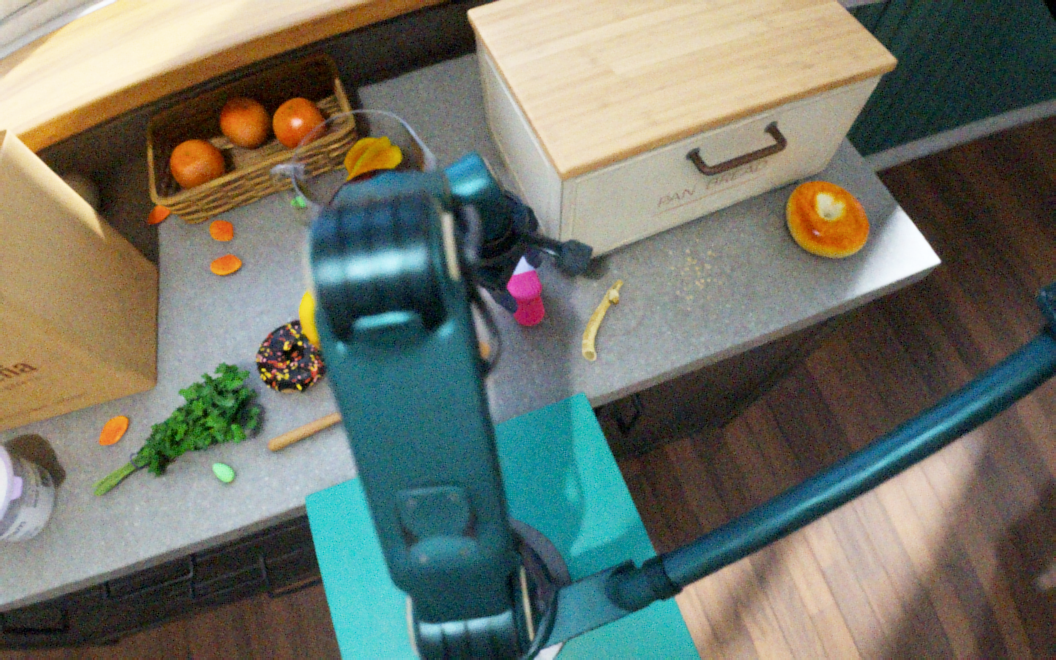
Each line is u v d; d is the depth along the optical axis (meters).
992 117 1.772
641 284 0.675
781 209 0.706
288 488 0.603
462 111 0.810
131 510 0.602
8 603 0.570
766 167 0.647
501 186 0.413
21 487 0.539
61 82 0.575
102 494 0.612
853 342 1.583
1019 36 1.350
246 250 0.736
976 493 1.380
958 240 1.698
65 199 0.559
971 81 1.508
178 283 0.723
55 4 0.623
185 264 0.734
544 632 0.423
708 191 0.646
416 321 0.221
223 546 0.750
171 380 0.665
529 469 0.575
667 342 0.642
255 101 0.758
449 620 0.299
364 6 0.586
